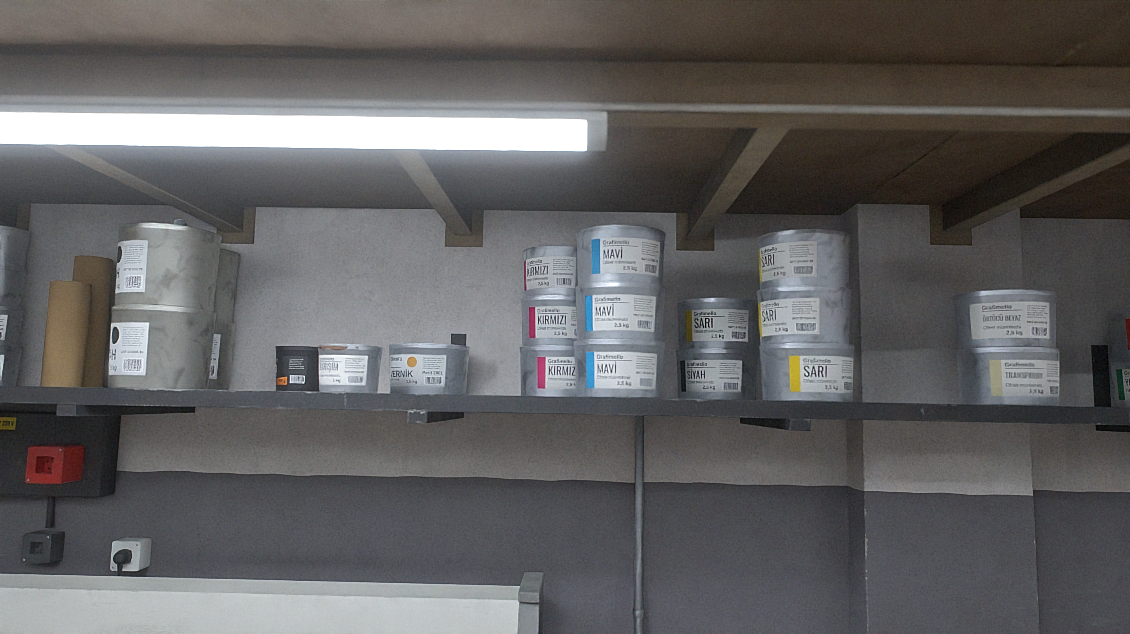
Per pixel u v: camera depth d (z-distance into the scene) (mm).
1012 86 1132
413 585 1824
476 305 2049
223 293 1911
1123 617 1933
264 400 1570
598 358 1592
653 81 1143
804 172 1683
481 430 2012
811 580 1956
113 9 1025
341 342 2044
